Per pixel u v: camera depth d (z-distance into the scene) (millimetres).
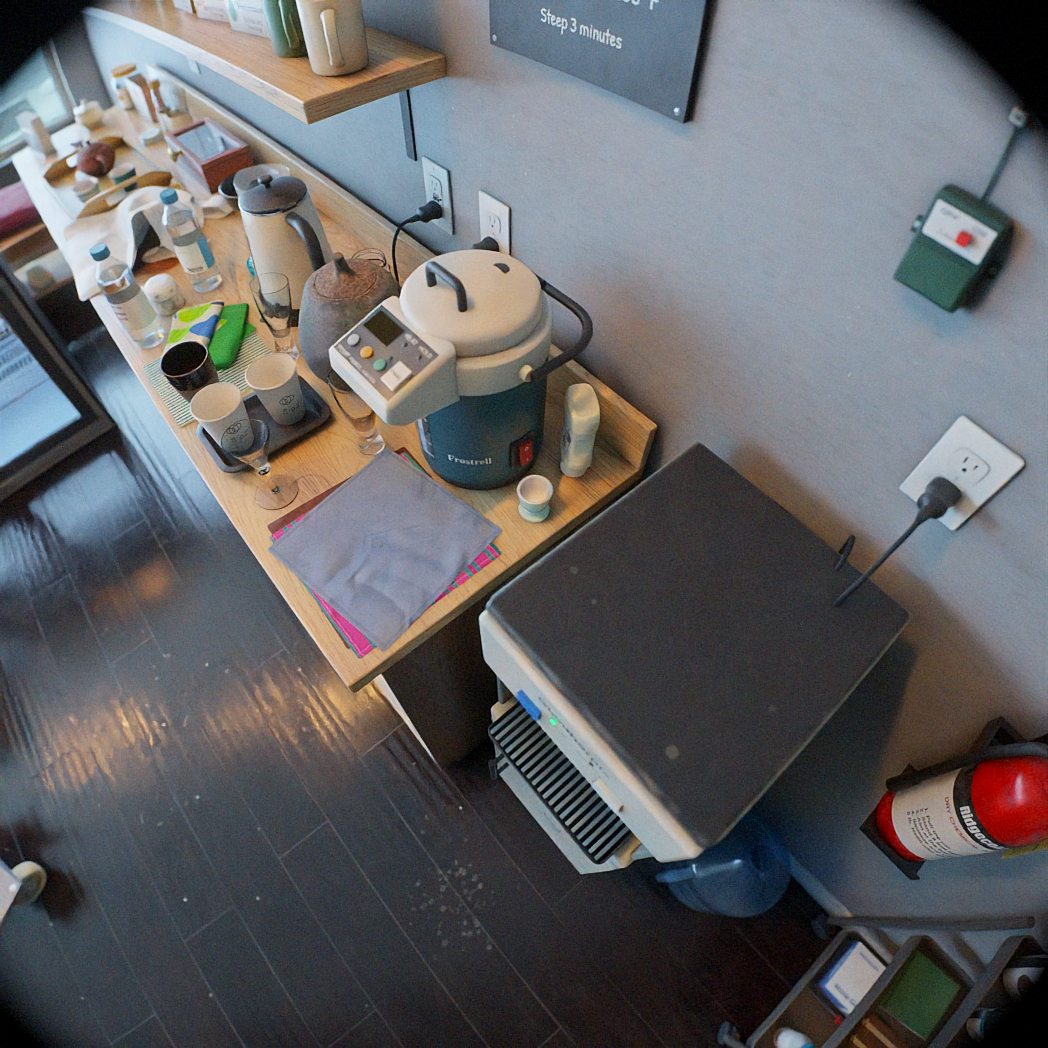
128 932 1338
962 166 383
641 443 866
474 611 859
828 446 646
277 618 1771
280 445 921
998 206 379
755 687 574
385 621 787
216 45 812
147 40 1641
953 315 457
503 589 634
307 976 1304
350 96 701
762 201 537
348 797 1515
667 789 528
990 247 386
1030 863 712
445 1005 1276
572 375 905
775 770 535
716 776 533
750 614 613
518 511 877
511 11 602
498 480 872
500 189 828
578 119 645
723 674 581
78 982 1267
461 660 971
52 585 1834
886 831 756
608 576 637
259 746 1581
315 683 1670
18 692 1650
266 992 1283
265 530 865
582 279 809
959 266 413
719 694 571
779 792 1232
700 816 516
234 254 1220
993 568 556
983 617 596
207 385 940
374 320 693
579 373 894
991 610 583
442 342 662
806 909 1360
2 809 1476
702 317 683
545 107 670
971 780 608
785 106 463
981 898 845
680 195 605
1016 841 552
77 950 1307
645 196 642
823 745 994
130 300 982
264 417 974
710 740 549
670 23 481
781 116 471
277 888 1403
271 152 1316
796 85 444
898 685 763
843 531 698
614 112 602
